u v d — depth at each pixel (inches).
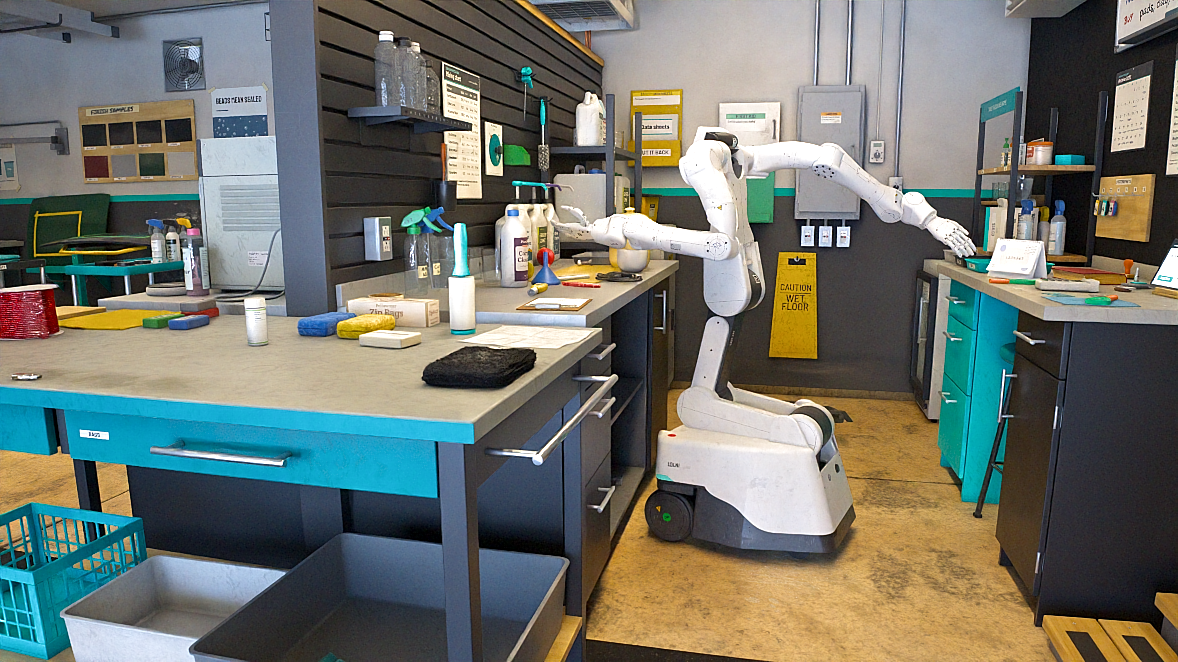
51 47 214.68
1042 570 80.26
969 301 114.39
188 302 71.01
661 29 175.05
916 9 161.96
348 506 78.07
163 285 85.22
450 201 93.68
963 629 81.17
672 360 185.05
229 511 82.05
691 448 99.10
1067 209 135.29
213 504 82.41
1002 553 95.28
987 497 115.64
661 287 124.16
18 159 224.27
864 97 164.51
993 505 114.95
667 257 169.15
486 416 40.26
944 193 167.15
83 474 79.60
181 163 210.01
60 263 218.83
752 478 96.29
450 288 62.91
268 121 202.17
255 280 84.87
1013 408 90.99
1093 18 124.16
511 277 90.05
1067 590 79.77
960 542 102.49
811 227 173.26
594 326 79.11
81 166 219.04
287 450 43.19
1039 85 151.64
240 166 82.86
